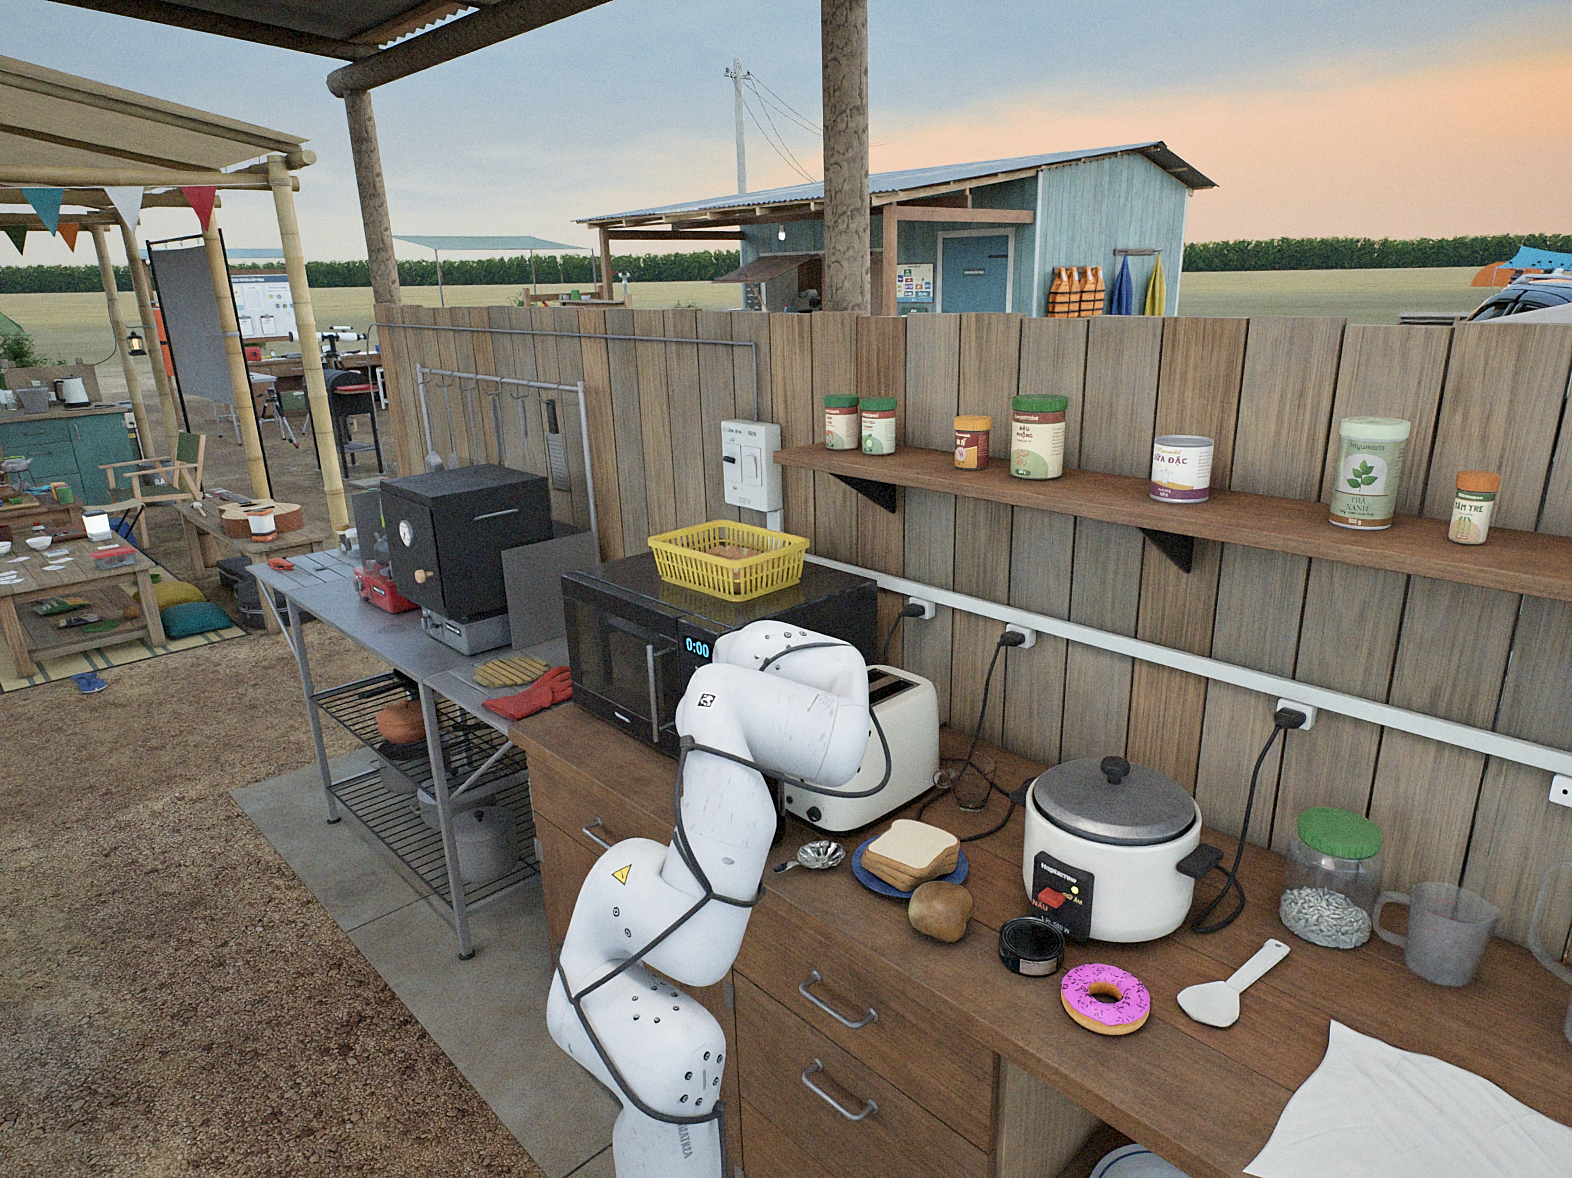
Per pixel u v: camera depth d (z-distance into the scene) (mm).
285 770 3774
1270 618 1467
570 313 2645
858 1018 1450
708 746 836
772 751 890
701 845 828
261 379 11383
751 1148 1775
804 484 2135
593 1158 2083
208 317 6516
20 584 4658
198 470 7218
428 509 2378
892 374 1886
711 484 2373
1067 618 1728
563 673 2360
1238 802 1573
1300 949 1323
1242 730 1540
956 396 1789
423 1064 2344
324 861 3166
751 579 1847
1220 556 1504
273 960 2717
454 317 3136
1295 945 1331
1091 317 1563
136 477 6884
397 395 3605
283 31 3212
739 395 2223
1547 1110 1066
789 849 1582
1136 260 12434
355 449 9415
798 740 886
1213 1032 1185
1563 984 1248
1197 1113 1073
